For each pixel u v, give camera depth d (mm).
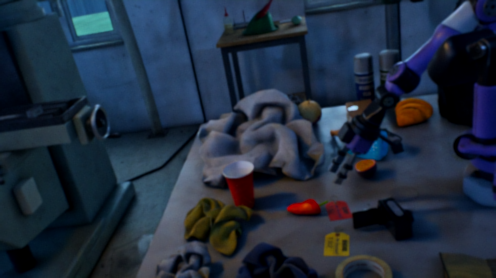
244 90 3701
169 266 959
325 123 1552
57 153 2303
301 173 1246
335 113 1616
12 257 2141
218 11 3458
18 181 1996
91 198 2518
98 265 2295
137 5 3496
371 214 983
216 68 3646
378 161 1256
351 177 1204
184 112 3832
